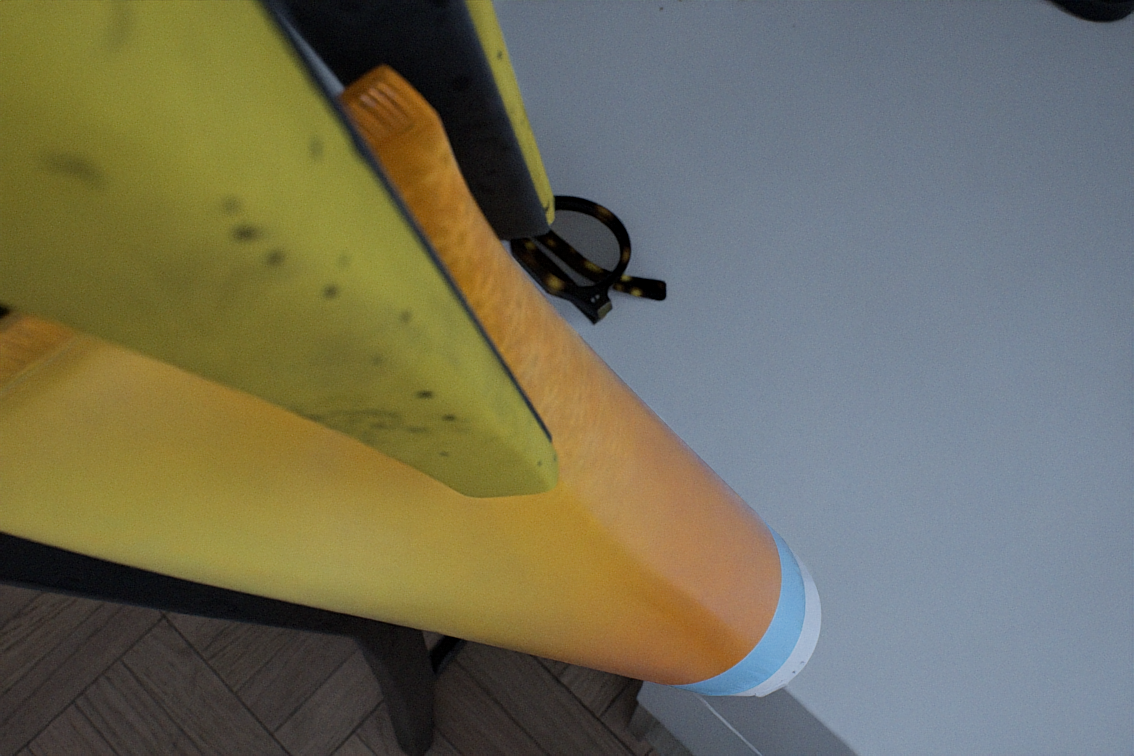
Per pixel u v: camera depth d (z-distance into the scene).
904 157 0.413
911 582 0.339
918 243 0.396
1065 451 0.359
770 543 0.166
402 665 0.698
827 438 0.361
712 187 0.407
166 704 1.023
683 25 0.443
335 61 0.066
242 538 0.085
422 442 0.064
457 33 0.064
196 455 0.078
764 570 0.159
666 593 0.129
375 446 0.066
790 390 0.368
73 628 1.054
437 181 0.068
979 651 0.330
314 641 1.050
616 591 0.119
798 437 0.361
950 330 0.380
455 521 0.092
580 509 0.101
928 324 0.381
